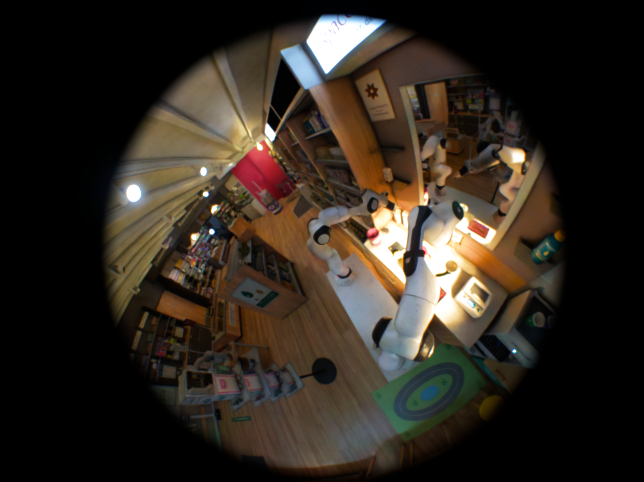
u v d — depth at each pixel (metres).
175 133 0.576
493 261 0.522
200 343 2.406
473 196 0.447
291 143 1.665
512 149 0.170
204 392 0.337
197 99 0.463
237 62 0.382
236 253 1.866
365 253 1.963
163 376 1.049
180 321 2.390
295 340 1.965
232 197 5.554
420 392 0.877
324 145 1.144
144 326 1.323
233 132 1.839
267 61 0.558
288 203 5.214
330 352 1.639
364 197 0.884
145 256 1.525
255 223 6.033
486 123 0.192
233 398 0.488
